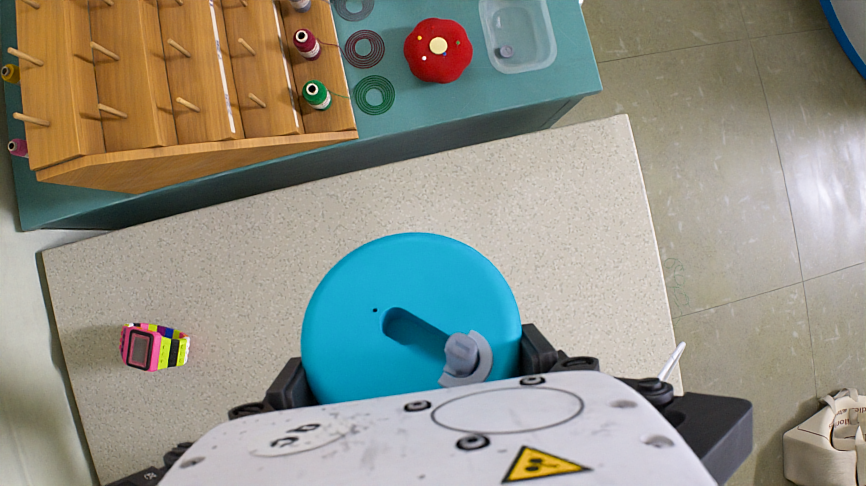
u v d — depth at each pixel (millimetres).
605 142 600
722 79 1341
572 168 601
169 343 555
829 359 1343
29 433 534
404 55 553
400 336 203
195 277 606
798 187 1341
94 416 609
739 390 1347
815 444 1241
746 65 1340
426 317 194
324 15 553
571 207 601
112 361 608
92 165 407
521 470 84
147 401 608
